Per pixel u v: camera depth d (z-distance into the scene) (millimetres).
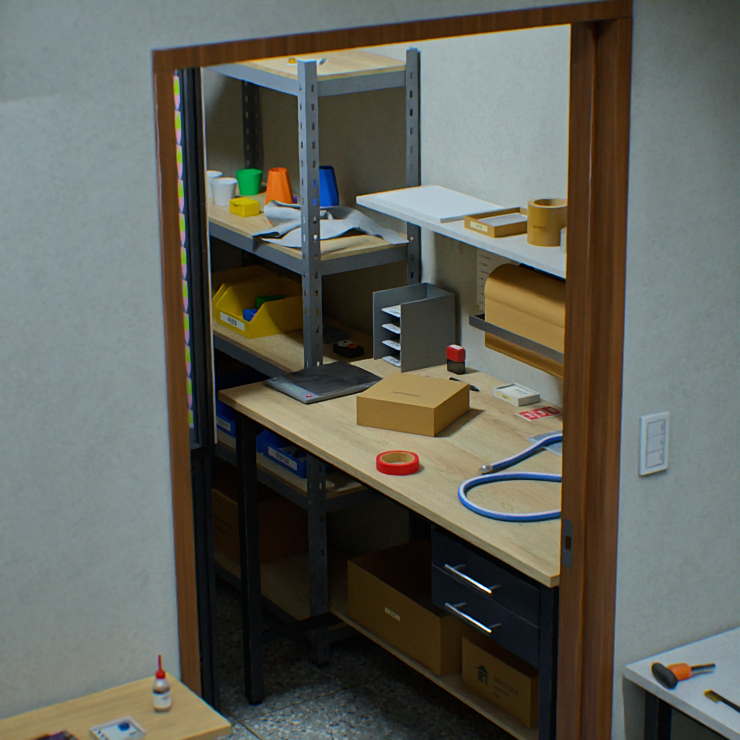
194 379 4988
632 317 3715
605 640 3893
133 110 3037
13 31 2896
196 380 4977
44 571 3167
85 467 3158
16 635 3169
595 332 3721
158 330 3165
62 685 3242
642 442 3803
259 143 6040
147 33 3016
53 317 3056
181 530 3280
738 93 3713
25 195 2976
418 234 5407
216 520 6059
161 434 3219
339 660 5637
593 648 3913
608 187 3609
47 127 2967
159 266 3135
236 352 5669
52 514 3147
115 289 3103
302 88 5080
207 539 5122
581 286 3715
